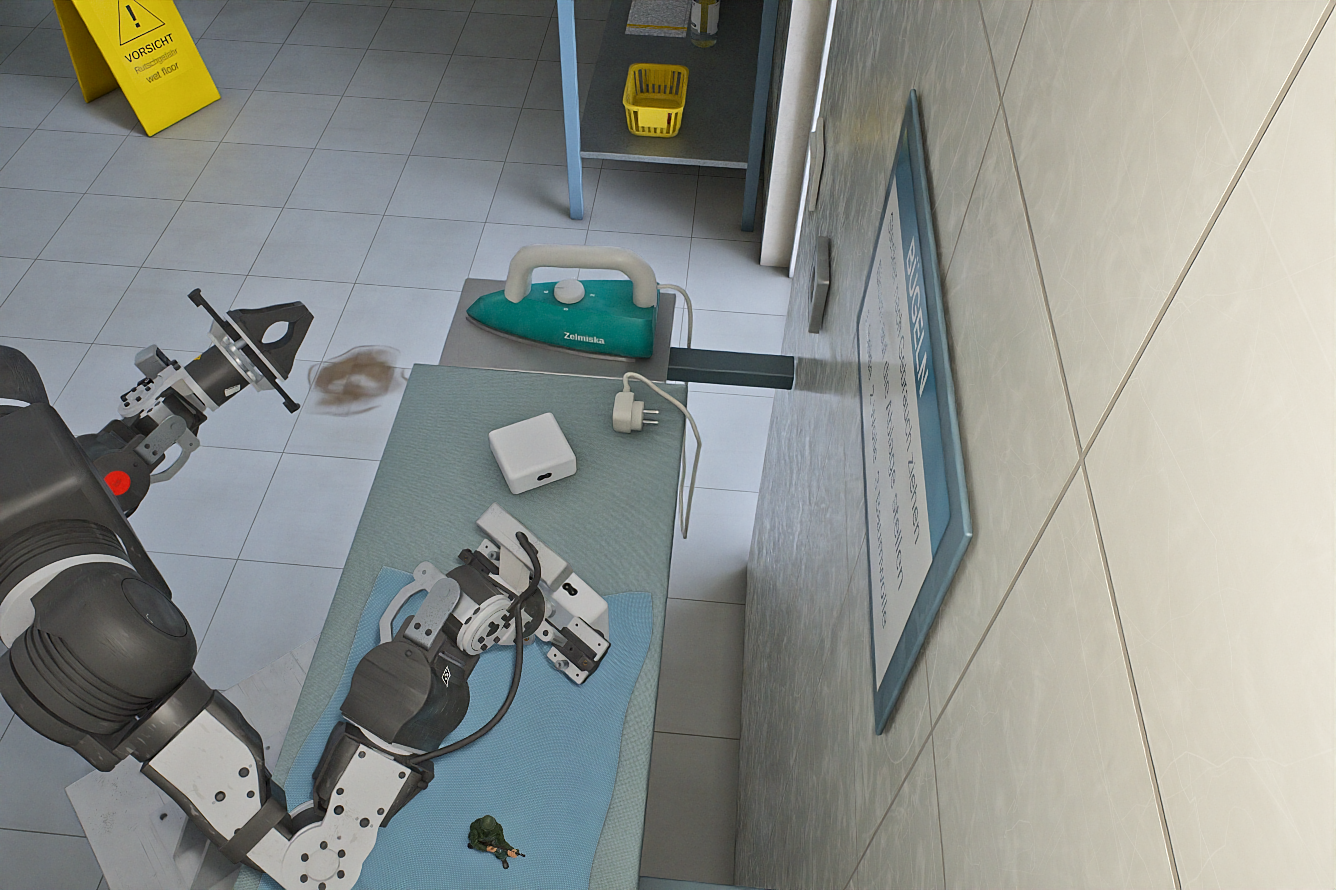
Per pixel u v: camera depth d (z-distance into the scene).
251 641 2.042
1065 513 0.317
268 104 3.272
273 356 1.121
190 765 0.720
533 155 3.118
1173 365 0.251
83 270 2.746
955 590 0.441
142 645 0.693
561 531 1.135
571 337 1.307
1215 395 0.229
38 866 1.758
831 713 0.776
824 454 0.958
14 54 3.440
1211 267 0.236
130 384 2.483
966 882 0.389
